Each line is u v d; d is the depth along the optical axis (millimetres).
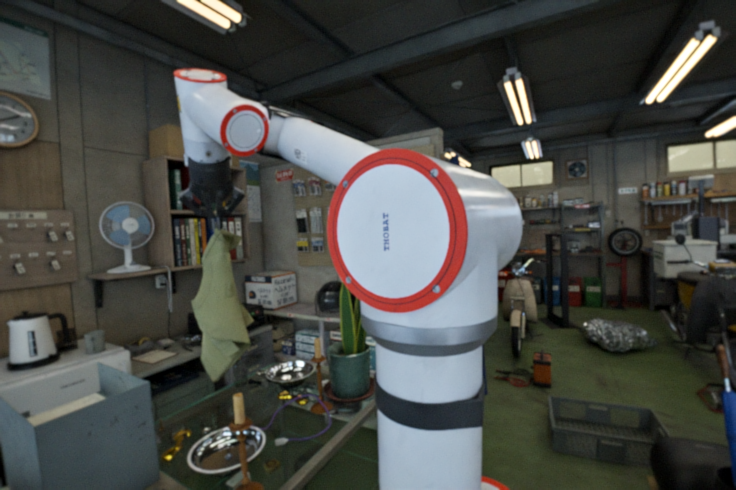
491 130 4059
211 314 693
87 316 1796
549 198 5451
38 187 1625
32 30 1597
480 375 264
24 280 1559
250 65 2627
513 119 3310
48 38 1656
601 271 5309
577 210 5426
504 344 3668
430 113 3999
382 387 269
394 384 256
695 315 2601
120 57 1963
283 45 2371
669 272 3261
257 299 2605
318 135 504
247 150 511
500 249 269
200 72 549
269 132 530
